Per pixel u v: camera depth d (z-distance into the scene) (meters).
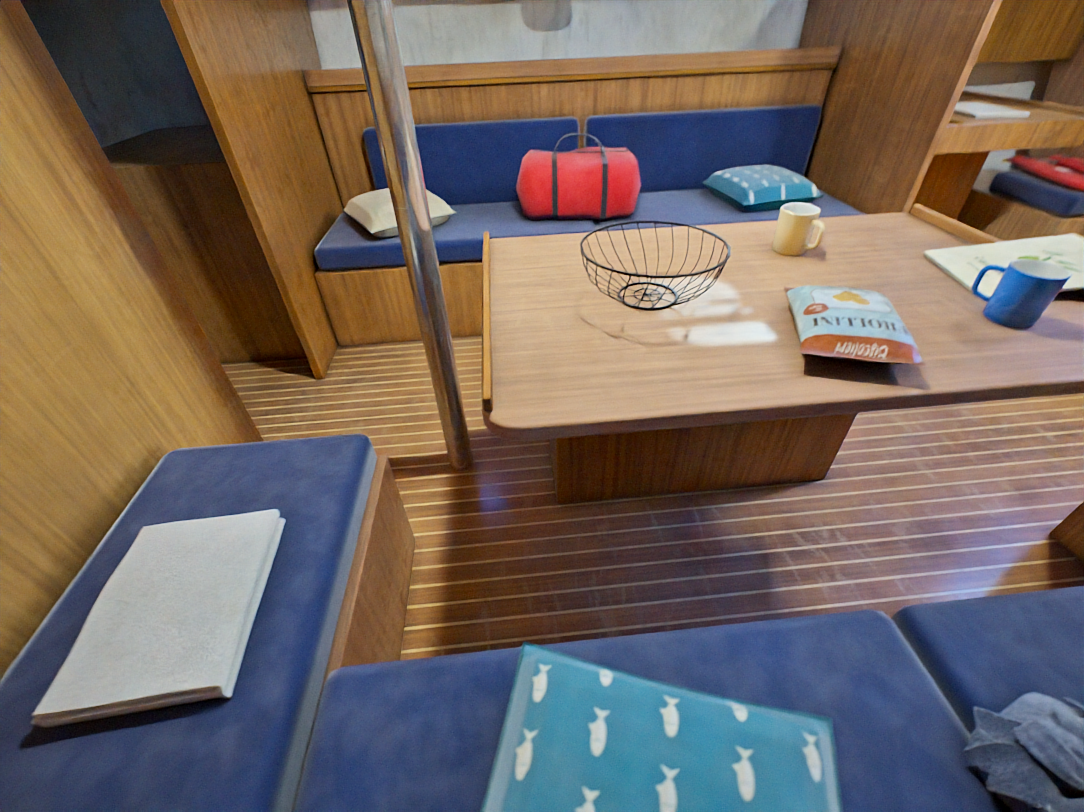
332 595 0.804
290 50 1.960
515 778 0.492
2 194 0.779
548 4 2.338
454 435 1.490
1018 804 0.533
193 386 1.201
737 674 0.664
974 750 0.570
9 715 0.652
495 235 2.003
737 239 1.174
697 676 0.664
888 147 1.997
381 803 0.567
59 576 0.820
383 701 0.651
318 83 2.089
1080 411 1.724
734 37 2.486
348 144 2.263
